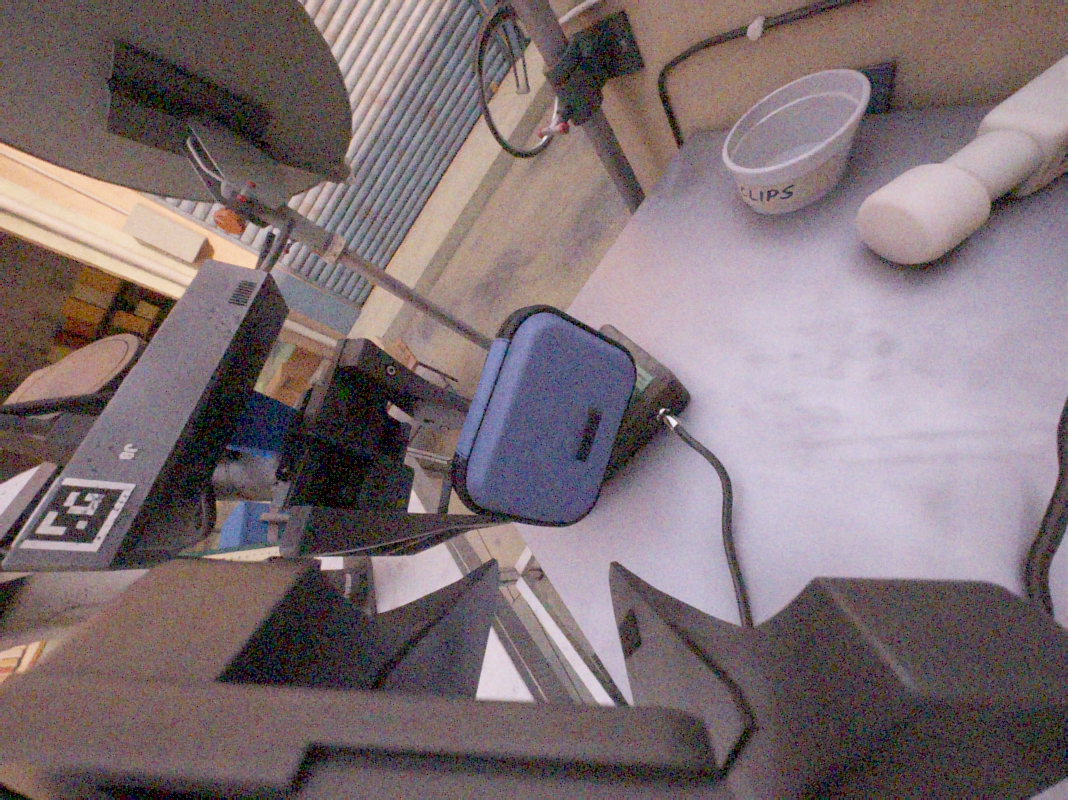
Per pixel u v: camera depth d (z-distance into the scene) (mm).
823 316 262
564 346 208
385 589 493
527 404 201
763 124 313
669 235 390
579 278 1641
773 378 269
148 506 106
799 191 286
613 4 354
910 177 209
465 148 3150
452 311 2394
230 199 607
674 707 69
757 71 326
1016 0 203
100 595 310
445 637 76
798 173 269
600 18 376
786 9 273
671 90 400
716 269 336
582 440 225
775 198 298
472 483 196
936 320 220
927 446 202
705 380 303
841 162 271
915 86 265
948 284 222
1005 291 204
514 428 198
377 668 50
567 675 1013
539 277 1860
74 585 302
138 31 489
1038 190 211
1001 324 201
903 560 192
